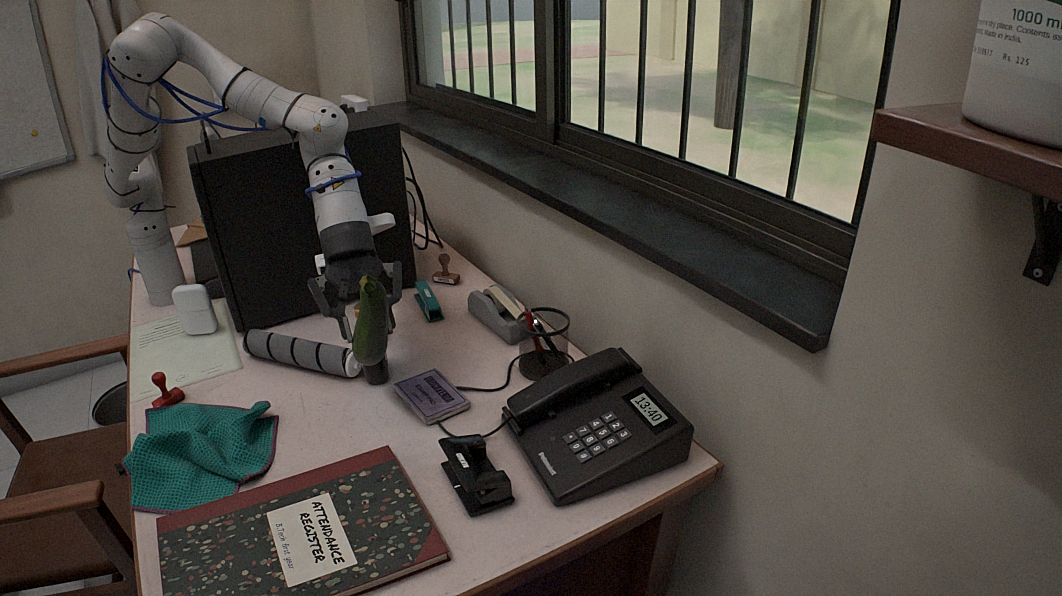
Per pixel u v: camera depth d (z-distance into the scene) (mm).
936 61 420
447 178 1388
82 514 825
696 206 871
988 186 417
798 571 749
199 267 1344
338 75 1968
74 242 2011
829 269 700
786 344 671
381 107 1670
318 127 820
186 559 629
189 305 1063
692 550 967
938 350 501
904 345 533
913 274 504
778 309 648
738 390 765
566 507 740
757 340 710
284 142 987
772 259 758
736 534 850
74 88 1774
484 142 1271
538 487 771
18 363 1144
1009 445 454
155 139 953
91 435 1252
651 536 870
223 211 972
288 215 1040
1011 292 424
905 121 323
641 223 863
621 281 922
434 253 1395
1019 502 454
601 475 741
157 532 661
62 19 1643
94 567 937
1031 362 422
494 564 665
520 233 1159
